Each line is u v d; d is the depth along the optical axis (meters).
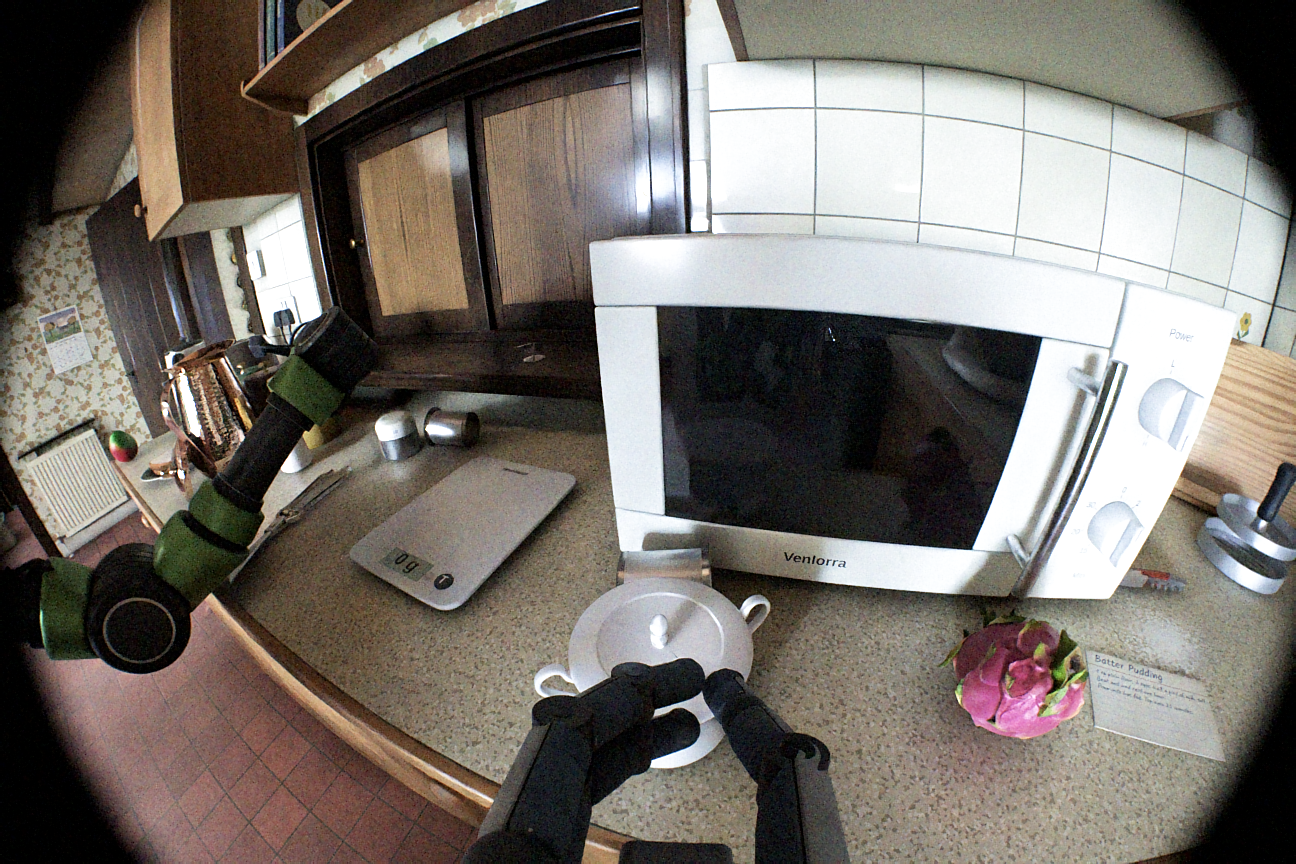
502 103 0.658
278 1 0.391
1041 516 0.231
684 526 0.325
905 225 0.488
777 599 0.318
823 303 0.224
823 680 0.247
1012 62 0.309
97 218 0.924
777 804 0.079
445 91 0.615
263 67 0.464
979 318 0.198
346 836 0.632
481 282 0.825
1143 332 0.160
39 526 1.068
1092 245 0.397
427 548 0.357
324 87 0.618
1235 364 0.289
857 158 0.469
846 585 0.324
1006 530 0.244
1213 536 0.262
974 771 0.169
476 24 0.506
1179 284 0.354
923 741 0.194
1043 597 0.256
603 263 0.252
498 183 0.741
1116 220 0.367
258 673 1.002
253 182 0.635
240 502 0.289
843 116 0.449
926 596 0.300
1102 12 0.160
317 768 0.774
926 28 0.296
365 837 0.644
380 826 0.679
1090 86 0.288
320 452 0.588
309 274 0.854
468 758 0.201
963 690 0.187
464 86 0.613
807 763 0.092
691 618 0.219
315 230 0.776
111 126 0.741
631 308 0.260
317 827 0.629
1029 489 0.227
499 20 0.483
